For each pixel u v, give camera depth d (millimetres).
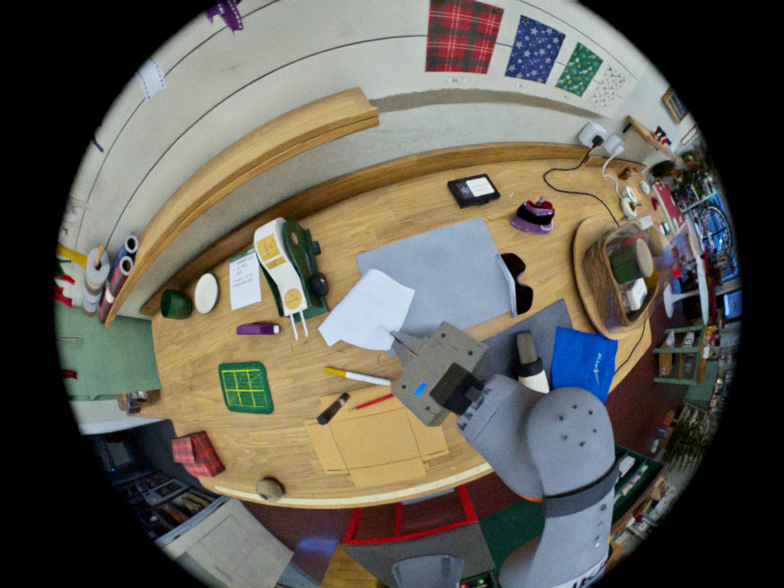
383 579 280
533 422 149
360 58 155
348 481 373
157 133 85
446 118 325
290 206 414
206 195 176
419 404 273
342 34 109
